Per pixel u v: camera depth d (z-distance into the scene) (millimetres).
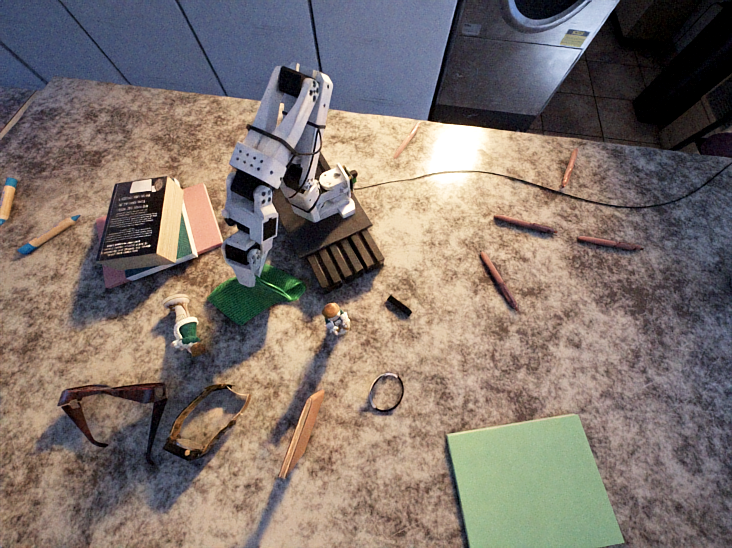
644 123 1911
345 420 423
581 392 442
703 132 1316
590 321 485
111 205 478
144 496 384
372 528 376
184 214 528
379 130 641
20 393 429
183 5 1266
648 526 381
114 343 458
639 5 2032
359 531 374
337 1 1166
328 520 378
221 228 541
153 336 464
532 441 408
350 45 1322
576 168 610
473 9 1167
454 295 498
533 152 624
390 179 590
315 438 413
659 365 460
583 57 2162
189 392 433
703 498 394
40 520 373
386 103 1586
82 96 666
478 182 591
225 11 1264
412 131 624
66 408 402
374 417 425
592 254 533
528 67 1347
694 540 376
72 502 381
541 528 371
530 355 462
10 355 449
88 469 395
